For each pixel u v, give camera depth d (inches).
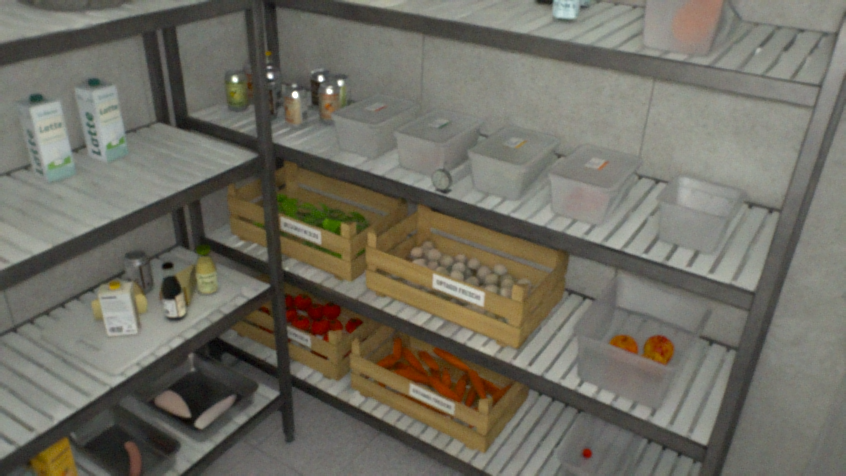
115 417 87.32
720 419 62.22
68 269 82.71
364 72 92.39
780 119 67.80
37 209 64.84
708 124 71.53
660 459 91.54
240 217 94.80
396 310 81.41
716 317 79.44
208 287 81.21
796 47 56.67
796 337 75.46
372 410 91.20
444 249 90.90
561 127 80.35
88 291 82.94
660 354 72.82
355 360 90.99
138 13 60.00
